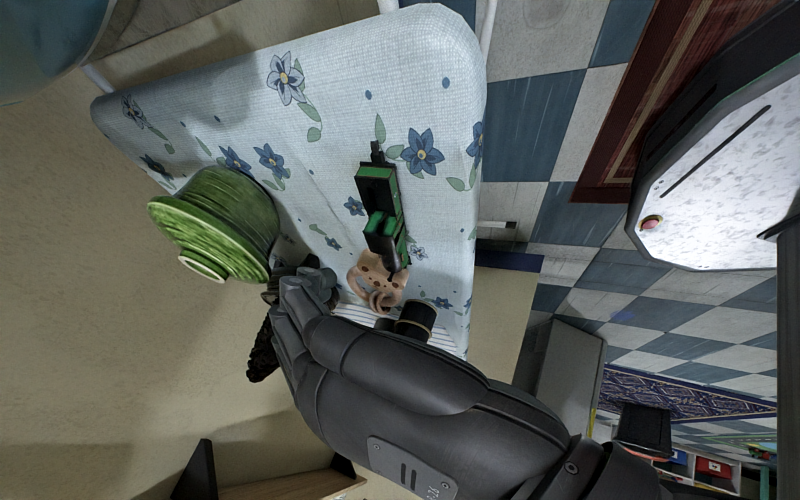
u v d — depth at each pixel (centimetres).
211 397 46.0
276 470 68.4
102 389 32.3
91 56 15.4
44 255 25.6
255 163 18.5
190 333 39.9
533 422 7.8
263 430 60.0
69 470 31.5
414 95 11.2
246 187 18.7
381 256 19.6
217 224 16.8
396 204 15.7
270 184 20.0
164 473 42.0
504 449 7.6
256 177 19.8
